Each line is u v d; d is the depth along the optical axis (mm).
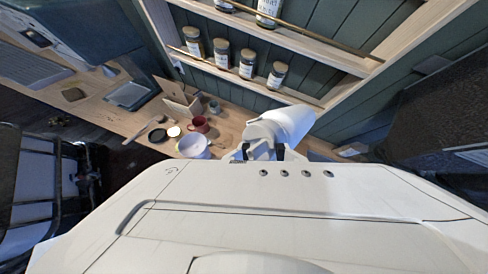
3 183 627
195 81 734
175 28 472
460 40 258
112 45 447
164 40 450
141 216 53
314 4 291
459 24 242
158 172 78
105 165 1190
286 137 153
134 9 474
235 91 677
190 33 404
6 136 717
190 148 417
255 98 666
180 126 638
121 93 633
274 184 64
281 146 120
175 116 663
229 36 429
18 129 782
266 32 305
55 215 748
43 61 657
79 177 982
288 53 406
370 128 552
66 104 583
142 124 604
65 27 342
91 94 635
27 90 582
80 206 914
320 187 60
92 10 374
